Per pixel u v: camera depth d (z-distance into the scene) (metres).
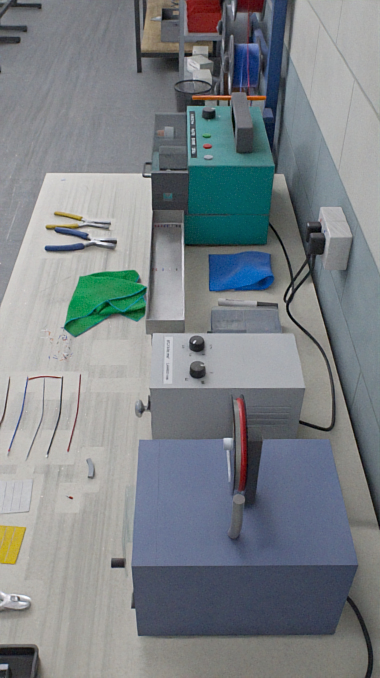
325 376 1.323
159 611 0.858
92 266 1.618
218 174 1.550
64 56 5.666
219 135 1.668
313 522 0.830
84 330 1.424
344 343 1.316
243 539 0.810
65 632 0.917
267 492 0.865
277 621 0.881
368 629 0.925
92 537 1.034
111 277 1.545
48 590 0.965
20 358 1.355
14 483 1.111
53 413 1.237
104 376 1.317
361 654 0.898
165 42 5.415
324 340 1.410
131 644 0.906
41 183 3.852
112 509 1.074
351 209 1.262
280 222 1.791
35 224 1.770
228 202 1.600
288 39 1.992
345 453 1.170
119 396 1.274
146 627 0.888
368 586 0.975
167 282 1.437
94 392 1.281
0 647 0.872
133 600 0.887
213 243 1.678
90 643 0.906
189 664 0.886
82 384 1.298
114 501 1.086
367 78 1.155
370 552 1.019
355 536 1.040
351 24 1.263
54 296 1.521
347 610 0.946
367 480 1.155
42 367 1.335
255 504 0.850
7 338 1.404
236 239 1.671
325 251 1.291
